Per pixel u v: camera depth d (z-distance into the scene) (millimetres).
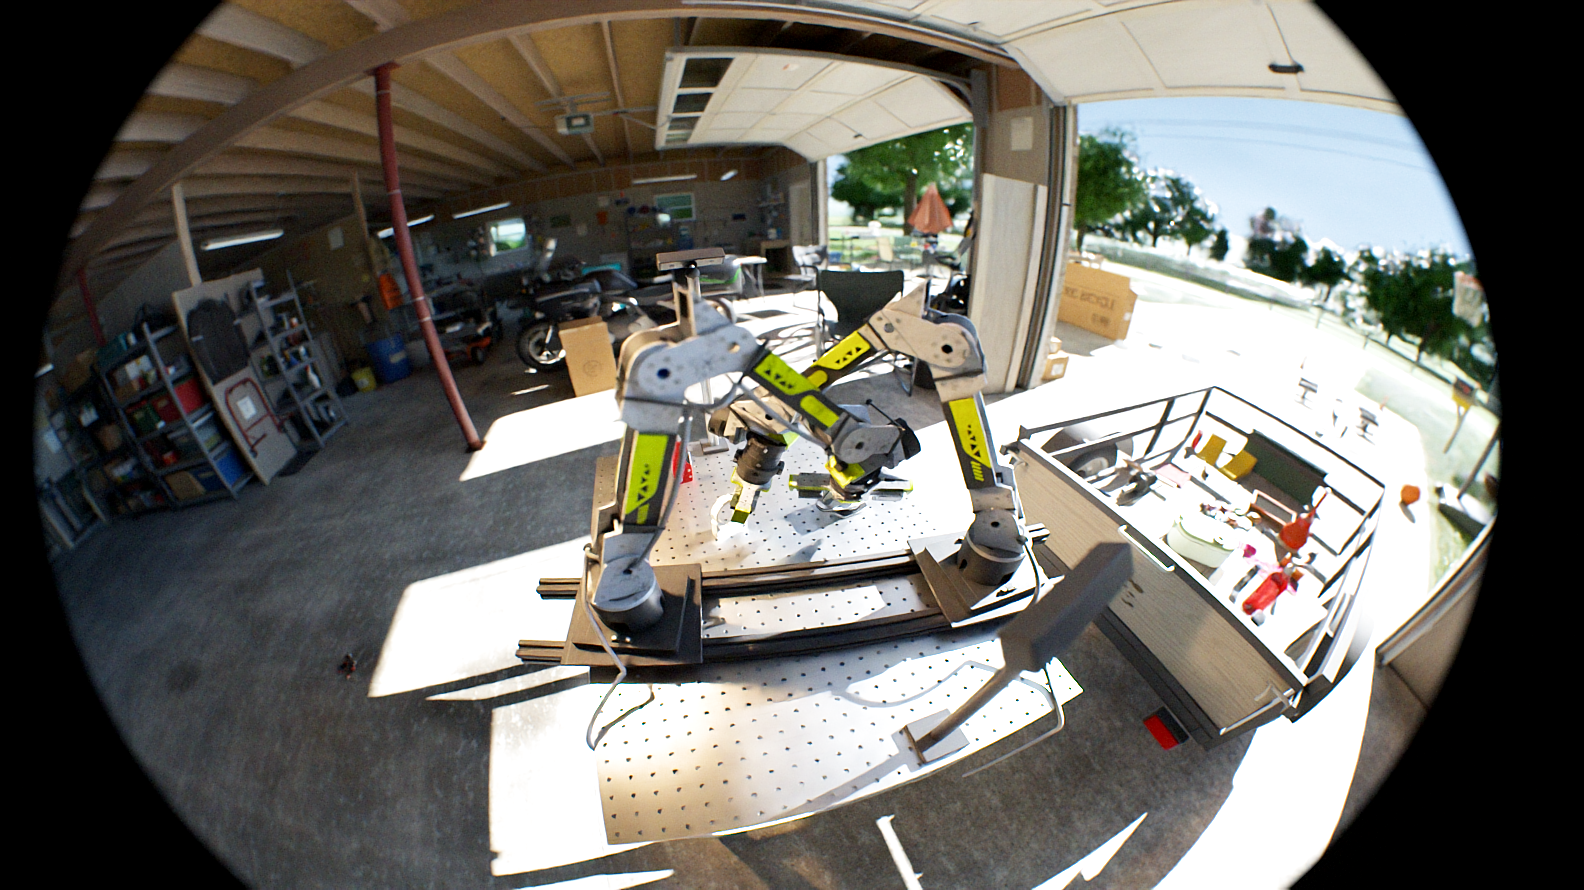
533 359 3633
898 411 2742
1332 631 405
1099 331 4558
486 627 1291
